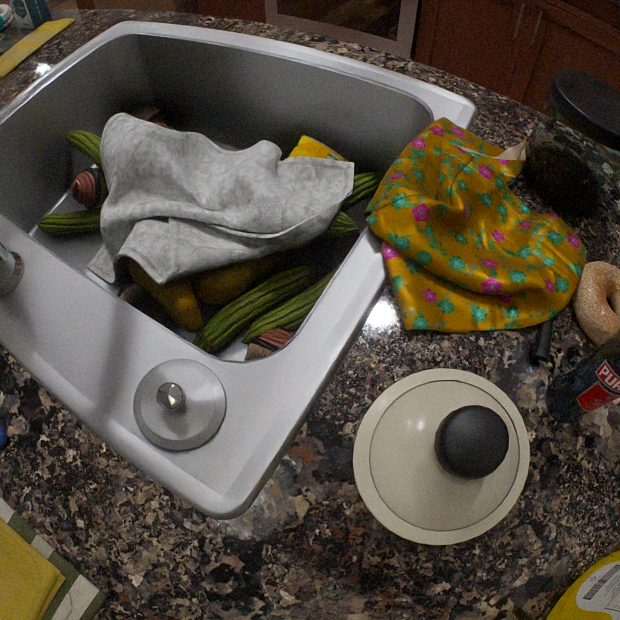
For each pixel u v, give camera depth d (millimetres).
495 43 1425
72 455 278
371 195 634
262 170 509
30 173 589
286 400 297
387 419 227
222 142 711
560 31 1198
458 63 1610
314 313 329
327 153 543
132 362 312
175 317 488
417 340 319
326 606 228
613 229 369
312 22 1762
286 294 543
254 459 277
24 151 558
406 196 341
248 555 247
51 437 284
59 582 224
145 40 593
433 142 404
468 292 335
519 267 324
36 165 592
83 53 566
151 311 511
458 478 178
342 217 478
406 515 201
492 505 199
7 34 703
